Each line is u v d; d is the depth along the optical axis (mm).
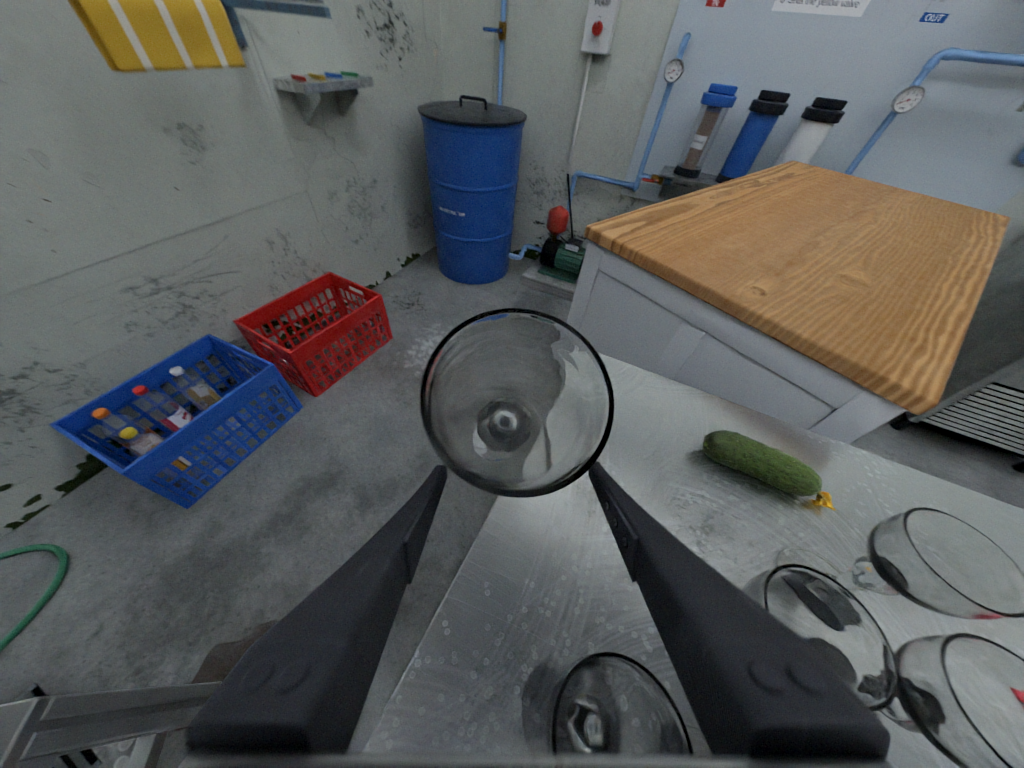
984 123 1201
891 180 1391
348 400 1462
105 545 1026
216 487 1168
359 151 1614
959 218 931
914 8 1118
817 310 553
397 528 96
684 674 65
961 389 1308
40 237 873
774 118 1336
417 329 1818
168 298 1166
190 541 1048
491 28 1610
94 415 1001
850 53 1233
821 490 439
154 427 1237
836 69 1271
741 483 439
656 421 499
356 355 1647
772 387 583
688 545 381
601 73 1597
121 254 1020
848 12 1179
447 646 306
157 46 748
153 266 1098
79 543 1025
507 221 1951
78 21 803
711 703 56
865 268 674
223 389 1457
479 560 356
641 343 768
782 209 884
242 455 1255
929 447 1498
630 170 1791
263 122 1219
